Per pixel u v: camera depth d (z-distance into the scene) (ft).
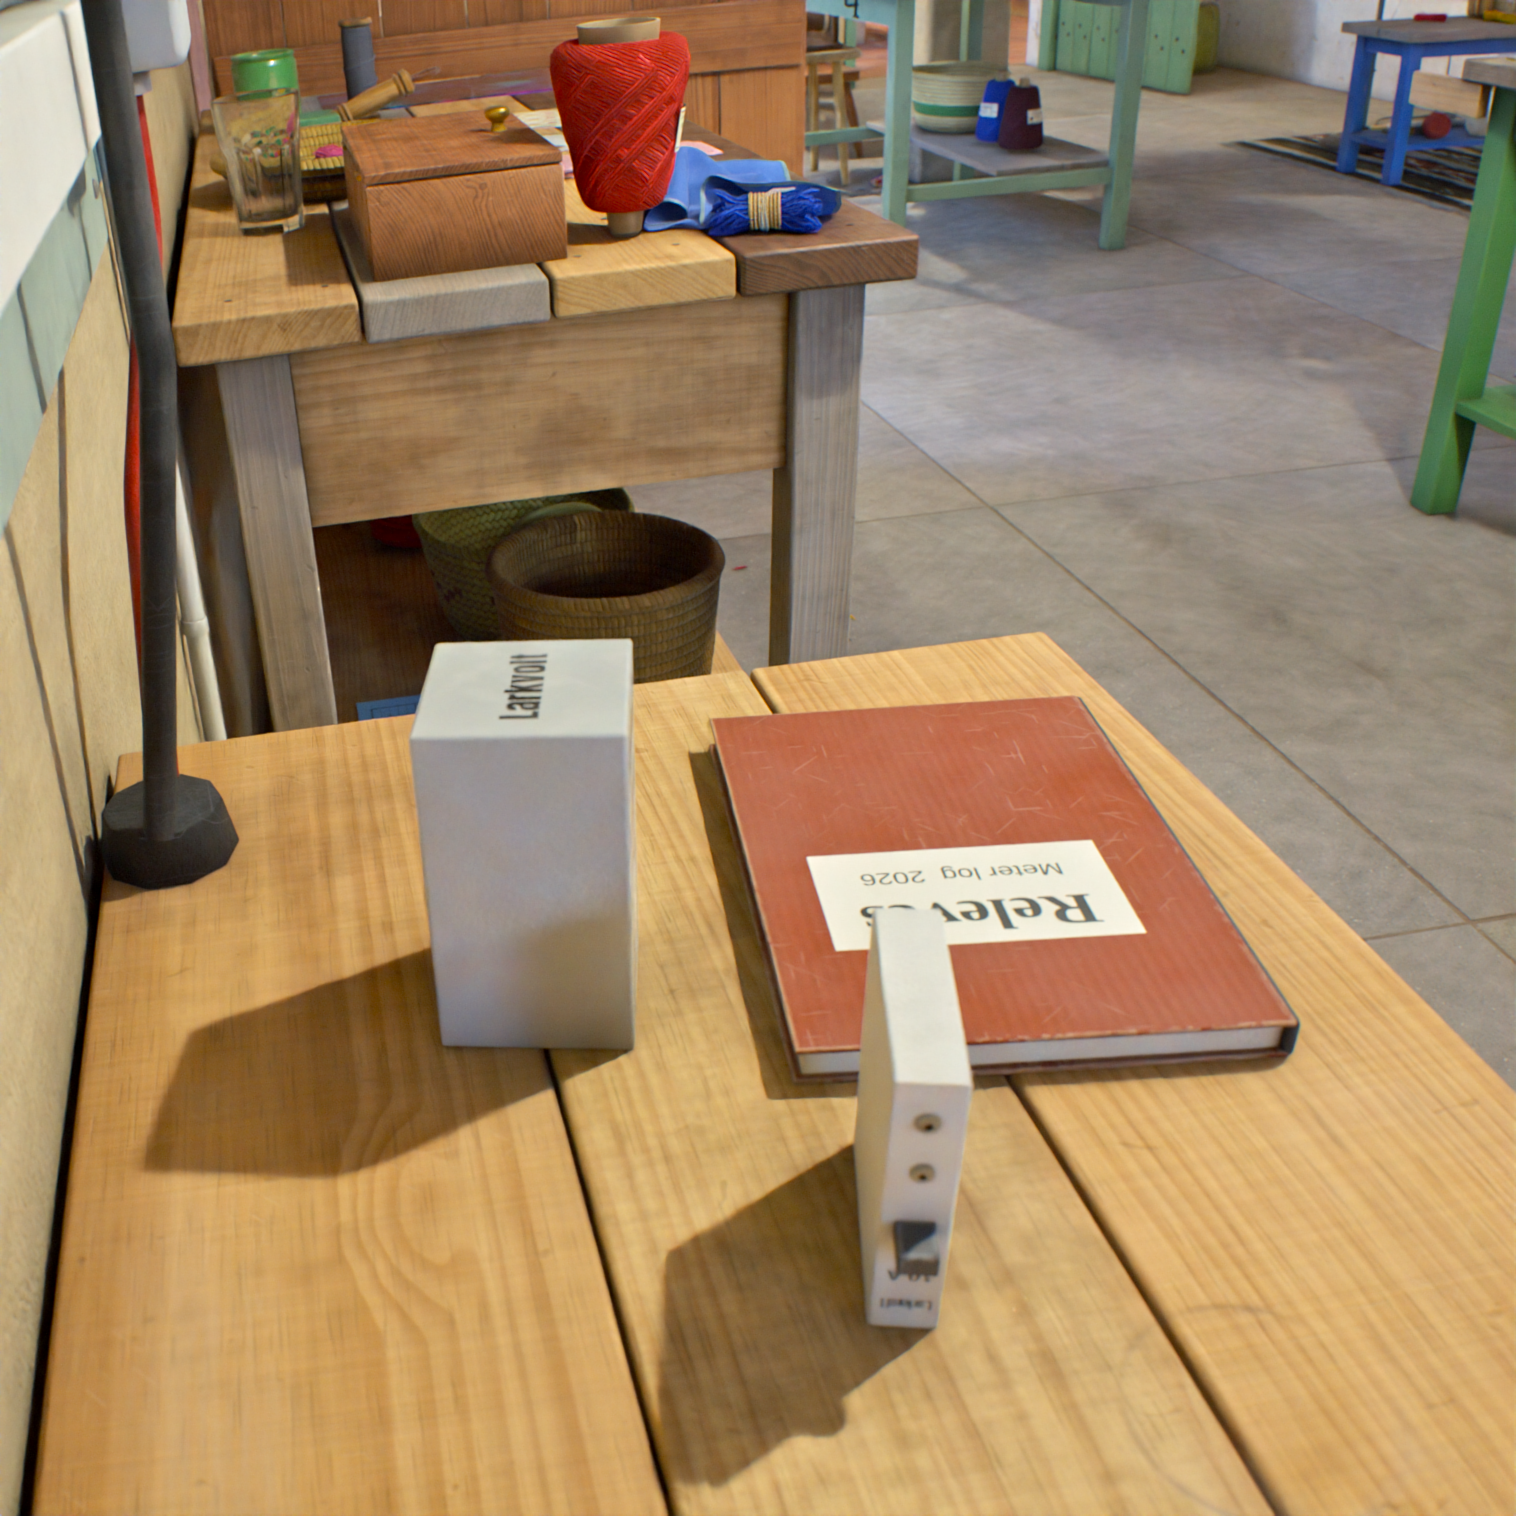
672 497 9.512
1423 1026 1.499
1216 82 21.416
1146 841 1.744
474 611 5.993
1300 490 8.654
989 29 16.012
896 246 3.993
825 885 1.739
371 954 1.803
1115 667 7.128
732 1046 1.600
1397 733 6.380
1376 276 12.264
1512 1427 1.116
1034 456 9.497
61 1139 1.628
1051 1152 1.443
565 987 1.579
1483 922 5.288
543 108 6.656
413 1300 1.363
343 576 6.970
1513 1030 4.808
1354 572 7.702
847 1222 1.381
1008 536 8.508
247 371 4.128
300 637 4.548
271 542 4.387
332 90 8.620
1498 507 8.207
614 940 1.537
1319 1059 1.479
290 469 4.280
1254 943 1.640
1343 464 8.939
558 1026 1.608
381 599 6.709
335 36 8.511
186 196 6.444
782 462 4.444
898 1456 1.174
